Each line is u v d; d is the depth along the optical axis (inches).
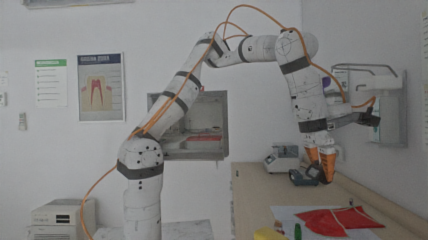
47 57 76.38
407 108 29.83
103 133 75.34
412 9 28.60
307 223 30.45
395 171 32.28
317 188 45.61
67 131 76.31
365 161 39.29
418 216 28.12
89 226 69.81
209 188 72.92
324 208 36.32
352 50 42.38
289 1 69.92
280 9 70.17
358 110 40.97
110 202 75.59
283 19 70.15
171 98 23.63
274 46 21.97
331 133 51.89
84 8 75.06
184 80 24.93
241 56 24.46
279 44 19.40
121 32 74.23
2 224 78.78
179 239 27.13
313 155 21.22
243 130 71.74
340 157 46.64
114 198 75.46
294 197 41.27
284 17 70.12
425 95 26.99
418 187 28.44
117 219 75.51
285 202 39.15
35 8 75.57
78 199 72.61
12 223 78.48
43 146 77.08
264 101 71.06
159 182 21.86
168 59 73.19
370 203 36.98
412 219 28.55
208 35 28.16
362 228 29.84
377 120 19.13
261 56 22.33
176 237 27.59
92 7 74.84
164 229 29.57
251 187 47.29
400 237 27.74
